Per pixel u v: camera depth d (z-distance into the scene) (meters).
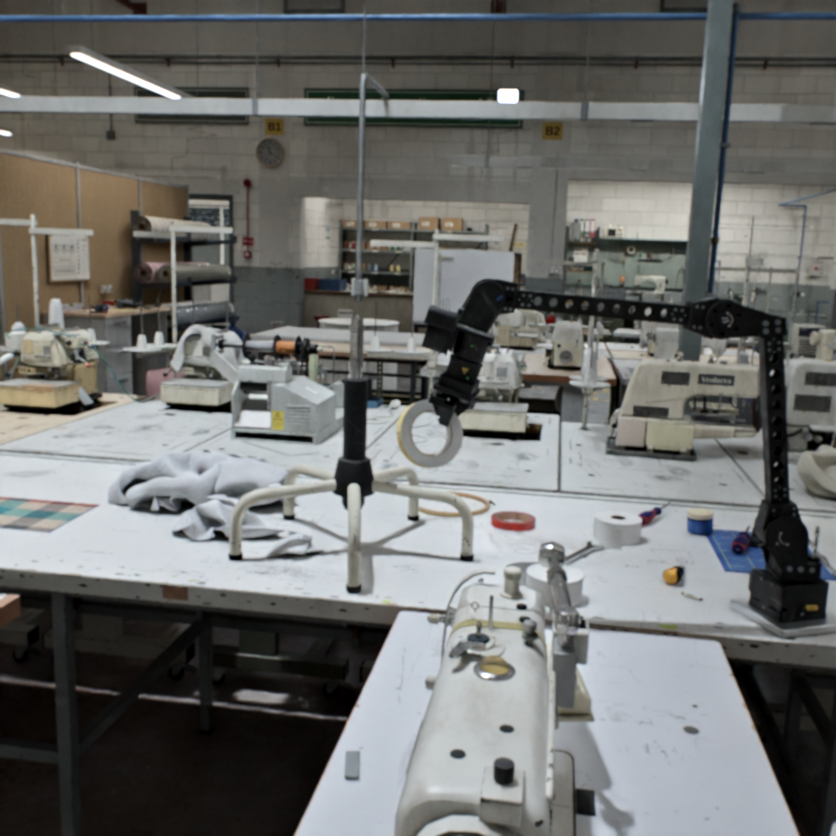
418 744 0.715
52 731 2.544
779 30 9.969
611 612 1.580
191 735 2.550
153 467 2.107
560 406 5.217
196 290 13.640
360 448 1.820
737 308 1.448
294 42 10.815
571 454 2.819
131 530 1.939
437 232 3.411
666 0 10.054
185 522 1.912
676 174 10.407
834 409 2.831
